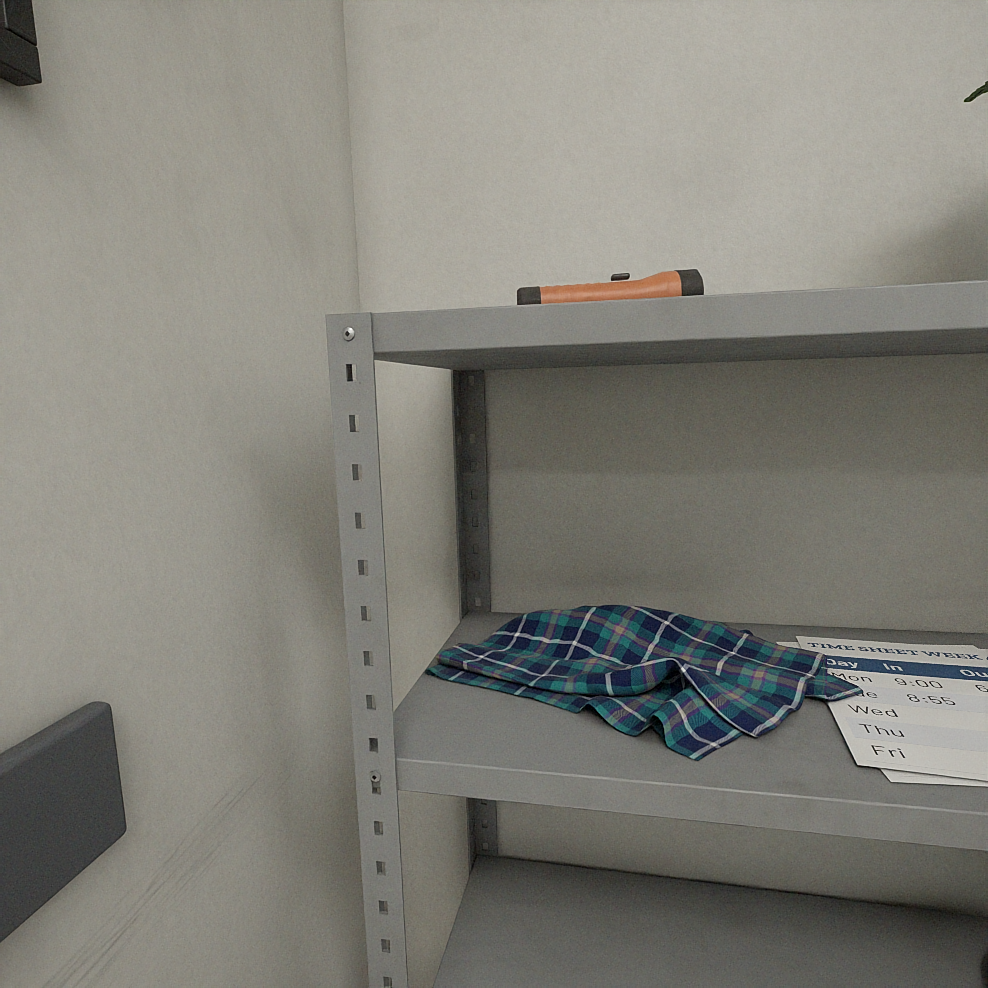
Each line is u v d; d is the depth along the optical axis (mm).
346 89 826
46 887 385
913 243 731
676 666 600
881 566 793
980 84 695
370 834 549
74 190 424
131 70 471
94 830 420
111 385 455
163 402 506
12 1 360
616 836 922
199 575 550
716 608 841
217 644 575
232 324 593
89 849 416
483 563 888
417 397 877
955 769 496
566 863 945
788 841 872
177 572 523
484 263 830
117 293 460
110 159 453
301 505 720
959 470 759
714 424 805
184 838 534
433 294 850
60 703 416
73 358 424
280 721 680
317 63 749
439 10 792
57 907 415
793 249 756
